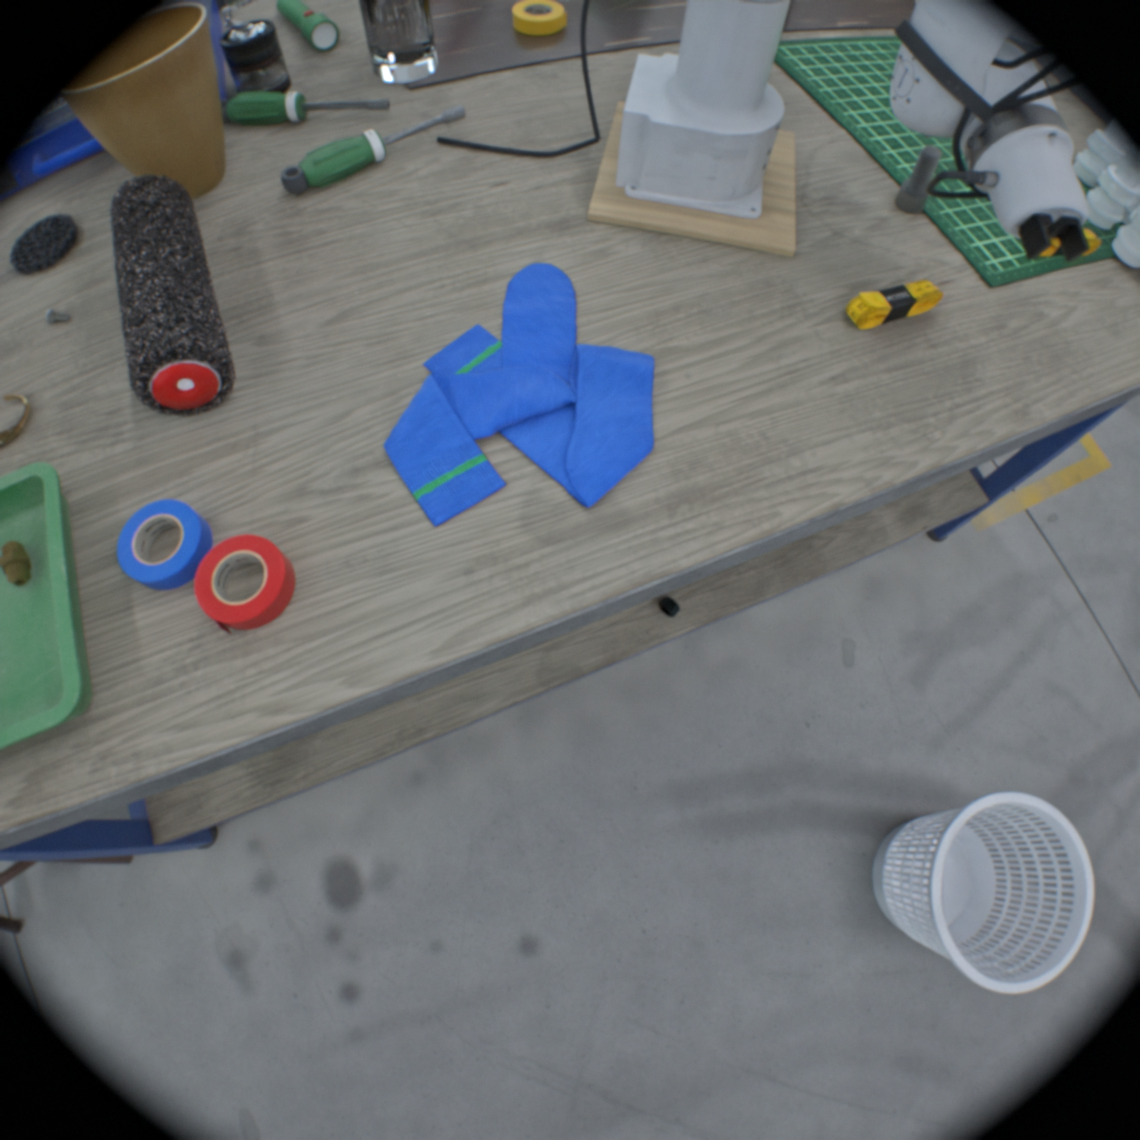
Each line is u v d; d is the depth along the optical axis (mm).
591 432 453
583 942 1022
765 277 528
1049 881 900
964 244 559
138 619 392
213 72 464
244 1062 916
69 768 354
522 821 1092
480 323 495
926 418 480
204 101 467
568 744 1145
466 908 1034
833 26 720
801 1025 979
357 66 637
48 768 353
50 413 450
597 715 1167
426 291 506
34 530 408
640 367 466
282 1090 903
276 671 384
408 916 1025
